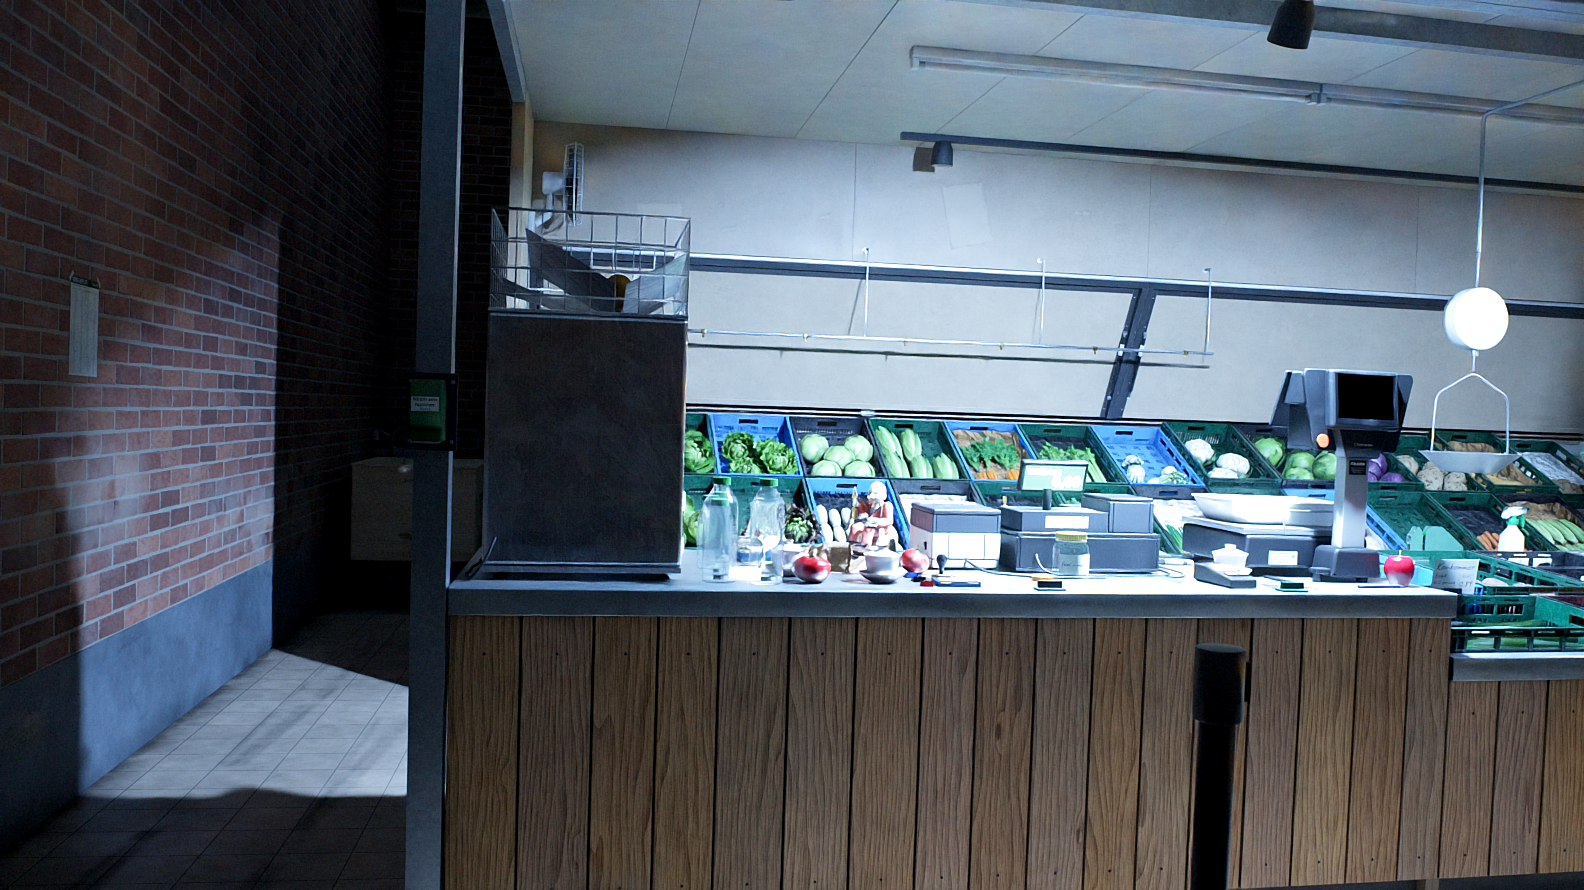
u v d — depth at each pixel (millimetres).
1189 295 6151
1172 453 6482
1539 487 6401
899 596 2874
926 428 6388
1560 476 6834
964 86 4763
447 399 2673
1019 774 2953
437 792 2705
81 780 3776
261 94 5610
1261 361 6422
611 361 2857
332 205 7219
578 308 3307
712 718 2822
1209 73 4445
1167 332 6252
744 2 3862
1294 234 6221
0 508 3213
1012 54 4316
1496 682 3169
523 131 4933
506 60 4327
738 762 2836
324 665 5742
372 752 4355
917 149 5873
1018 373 6266
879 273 5842
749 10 3938
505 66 4405
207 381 4955
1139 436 6594
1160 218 6094
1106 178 6040
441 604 2693
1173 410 6514
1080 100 4909
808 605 2838
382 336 9085
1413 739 3133
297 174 6340
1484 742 3169
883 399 6242
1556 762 3208
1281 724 3066
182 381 4655
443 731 2717
